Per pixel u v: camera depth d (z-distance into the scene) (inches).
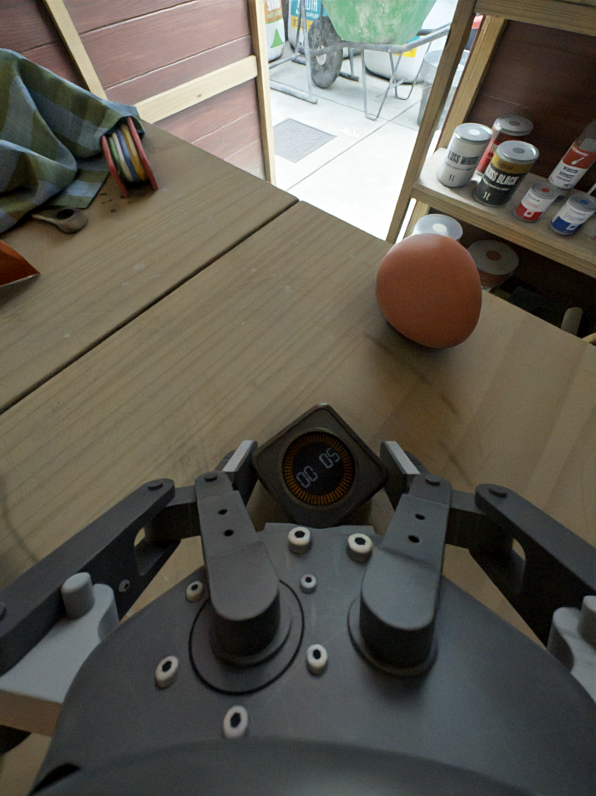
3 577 5.39
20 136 10.64
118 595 2.86
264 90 51.99
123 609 2.92
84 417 6.88
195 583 2.23
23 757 4.36
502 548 3.33
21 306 8.51
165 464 6.35
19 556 5.58
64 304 8.52
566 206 28.76
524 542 2.75
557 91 30.91
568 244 29.47
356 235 9.73
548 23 21.22
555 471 6.15
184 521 3.75
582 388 7.03
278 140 78.92
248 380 7.27
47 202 10.73
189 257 9.36
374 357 7.52
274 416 6.82
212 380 7.28
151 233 9.94
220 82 46.55
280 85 95.47
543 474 6.13
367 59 95.59
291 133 80.79
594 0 19.33
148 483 3.76
